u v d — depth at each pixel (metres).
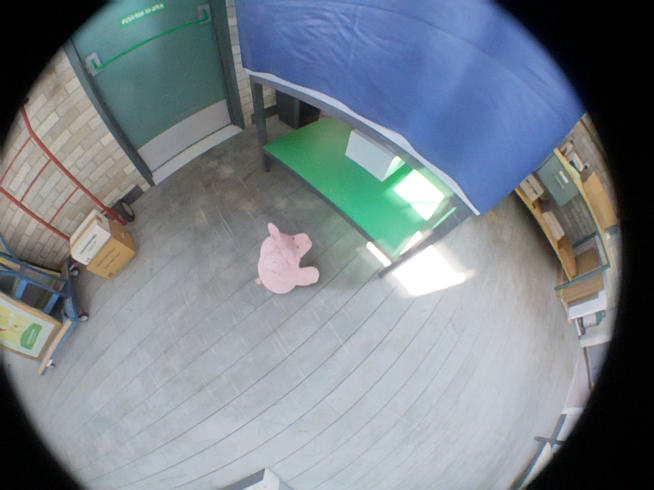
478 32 0.095
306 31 0.326
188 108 1.090
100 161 0.752
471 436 0.650
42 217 0.535
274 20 0.331
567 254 0.817
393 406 0.787
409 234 0.877
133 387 0.735
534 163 0.175
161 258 1.031
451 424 0.711
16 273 0.298
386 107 0.383
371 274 1.045
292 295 0.991
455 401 0.769
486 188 0.301
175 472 0.553
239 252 1.063
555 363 0.731
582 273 0.701
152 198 1.193
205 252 1.056
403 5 0.141
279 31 0.361
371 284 1.025
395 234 0.873
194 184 1.236
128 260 1.002
